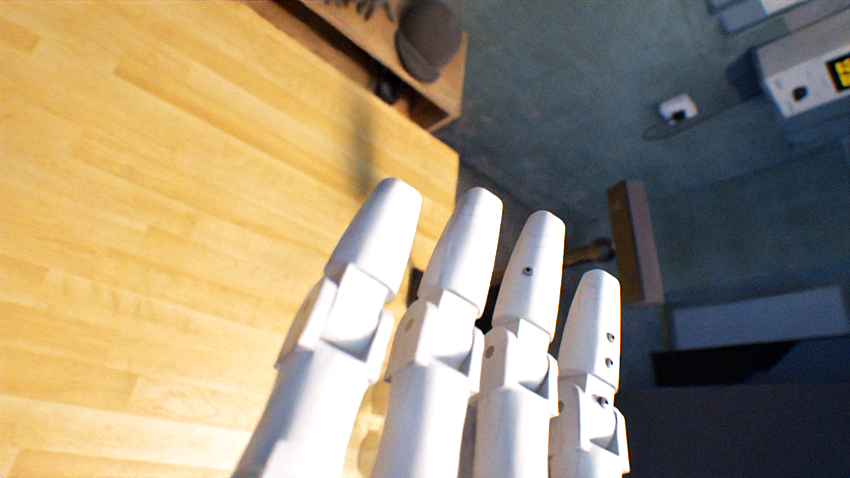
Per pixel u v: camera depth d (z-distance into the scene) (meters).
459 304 0.097
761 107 1.605
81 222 0.423
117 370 0.412
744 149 1.796
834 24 1.266
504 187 2.204
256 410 0.483
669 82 1.556
